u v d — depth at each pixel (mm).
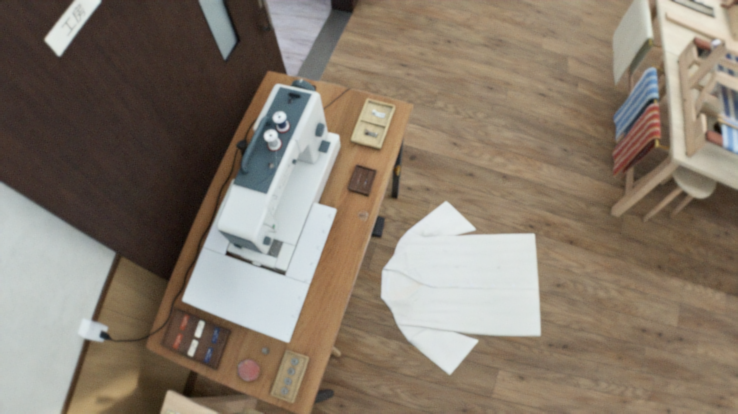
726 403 1746
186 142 1281
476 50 2519
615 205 2102
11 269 747
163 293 1458
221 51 1330
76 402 1033
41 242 826
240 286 1216
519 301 1983
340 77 2453
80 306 1010
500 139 2299
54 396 936
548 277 2031
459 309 1975
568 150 2274
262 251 1123
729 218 2115
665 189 2187
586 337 1921
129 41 882
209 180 1497
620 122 1972
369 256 2085
